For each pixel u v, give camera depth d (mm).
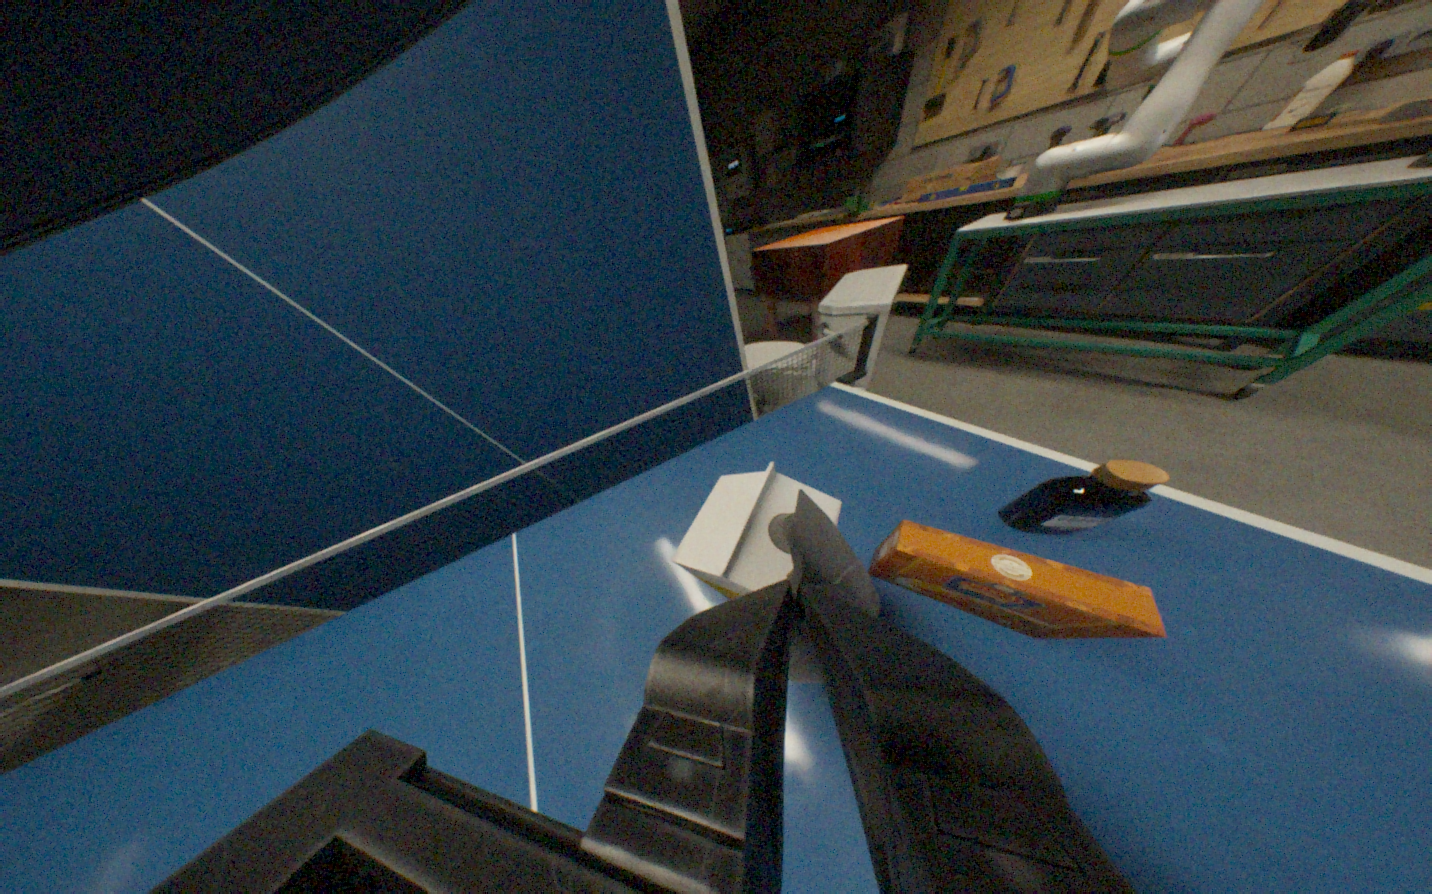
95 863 273
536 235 488
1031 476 367
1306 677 205
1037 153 1683
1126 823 179
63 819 307
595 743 261
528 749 268
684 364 791
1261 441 954
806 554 126
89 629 1524
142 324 372
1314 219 996
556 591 388
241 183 342
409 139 374
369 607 436
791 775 222
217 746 330
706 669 50
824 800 210
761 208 3347
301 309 424
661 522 440
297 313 425
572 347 630
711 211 583
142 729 365
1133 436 1068
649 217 543
